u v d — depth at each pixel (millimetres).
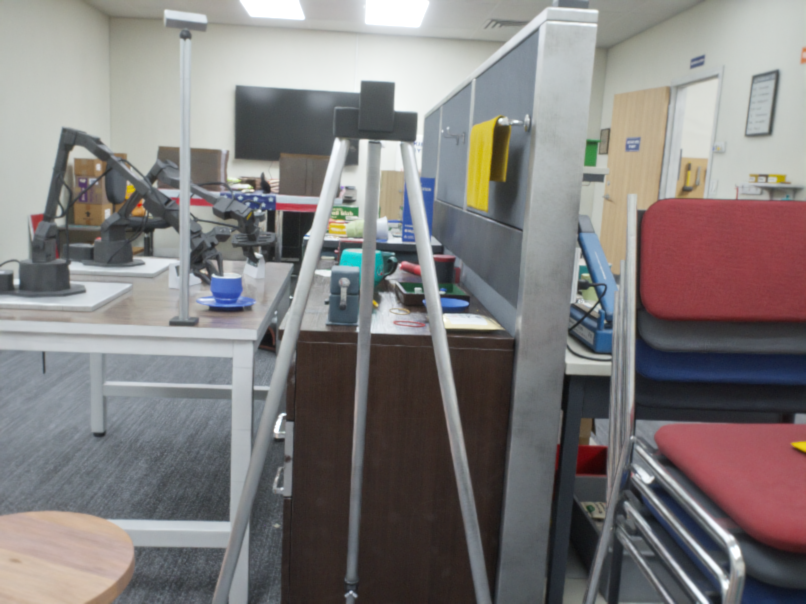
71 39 7379
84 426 3158
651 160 7056
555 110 1443
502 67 1851
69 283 2029
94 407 3023
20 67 6310
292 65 8610
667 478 1123
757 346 1338
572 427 1578
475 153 1801
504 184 1761
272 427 1098
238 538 1105
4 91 6047
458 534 1621
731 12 5831
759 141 5338
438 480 1597
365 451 1577
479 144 1689
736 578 913
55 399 3486
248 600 1921
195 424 3254
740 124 5616
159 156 5580
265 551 2213
